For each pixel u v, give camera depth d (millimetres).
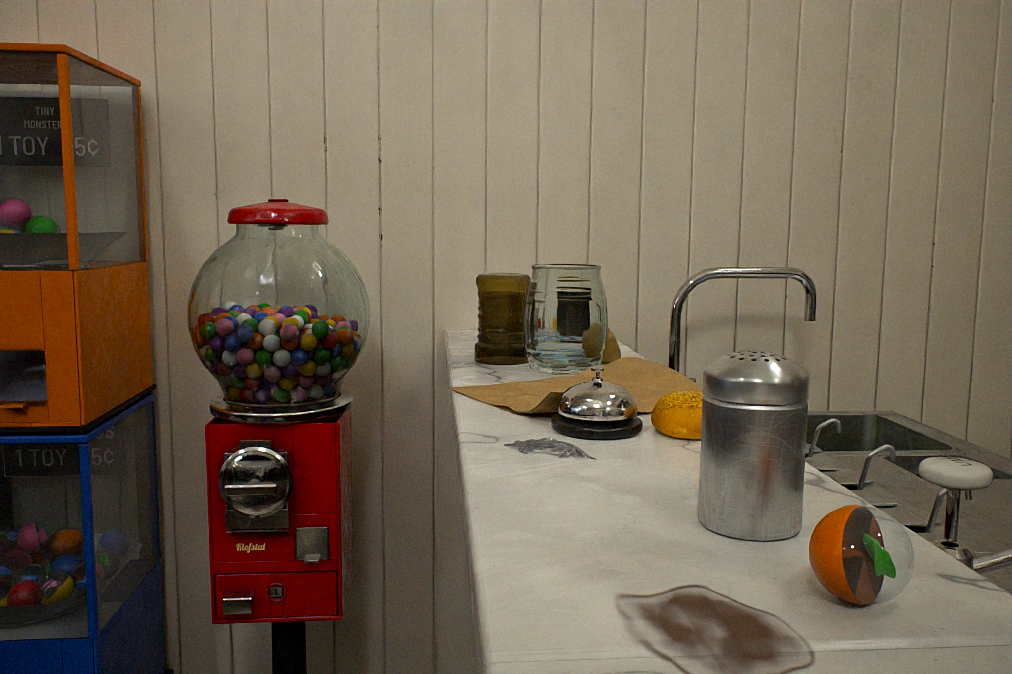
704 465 552
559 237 1574
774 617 431
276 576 1285
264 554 1280
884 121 1599
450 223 1554
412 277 1561
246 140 1506
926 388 1672
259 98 1500
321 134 1516
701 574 483
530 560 500
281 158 1515
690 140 1573
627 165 1568
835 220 1615
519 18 1520
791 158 1593
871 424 1636
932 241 1636
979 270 1653
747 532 532
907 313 1650
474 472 674
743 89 1569
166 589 1594
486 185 1553
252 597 1286
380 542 1618
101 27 1463
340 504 1281
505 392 979
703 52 1554
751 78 1568
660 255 1595
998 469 1278
